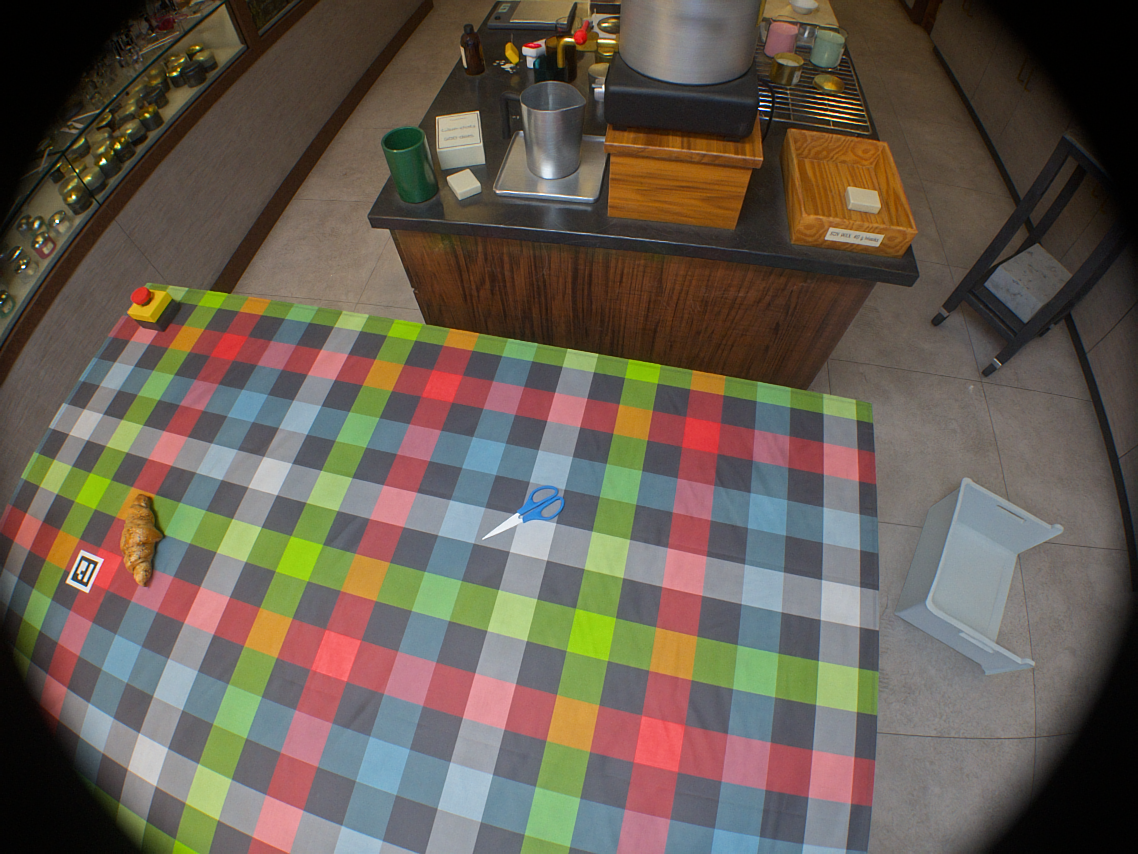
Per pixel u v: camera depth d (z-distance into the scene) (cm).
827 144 90.2
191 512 83.2
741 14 60.4
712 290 94.2
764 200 88.6
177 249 177.4
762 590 75.0
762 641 71.5
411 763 65.3
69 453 89.4
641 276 94.3
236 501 84.0
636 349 113.0
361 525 81.5
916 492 157.8
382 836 60.9
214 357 99.0
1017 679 129.0
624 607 74.5
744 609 73.8
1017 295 160.4
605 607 74.6
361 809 62.5
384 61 293.7
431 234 93.9
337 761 65.3
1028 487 156.8
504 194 90.2
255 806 62.3
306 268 213.3
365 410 91.8
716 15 59.8
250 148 204.2
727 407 90.0
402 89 282.1
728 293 94.2
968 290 170.5
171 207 170.9
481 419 90.2
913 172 236.1
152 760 64.4
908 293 197.8
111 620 74.3
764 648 71.1
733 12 59.8
